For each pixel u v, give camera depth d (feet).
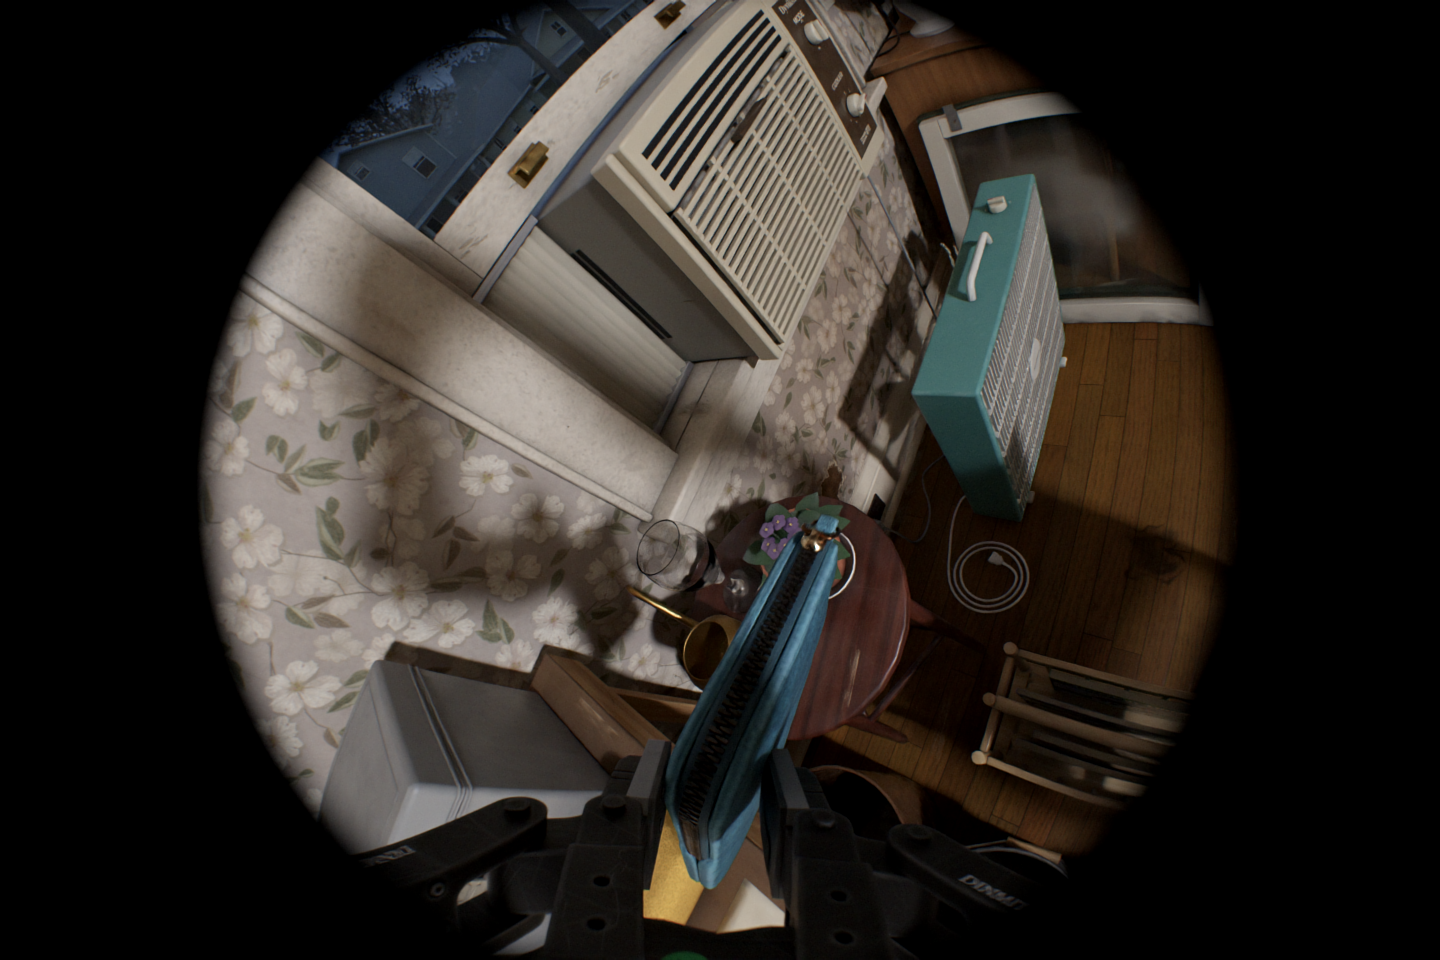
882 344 3.620
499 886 0.242
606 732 1.409
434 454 1.568
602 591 2.141
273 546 1.249
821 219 2.134
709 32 1.595
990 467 2.715
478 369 1.575
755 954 0.172
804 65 1.887
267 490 1.222
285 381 1.219
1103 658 2.584
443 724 1.130
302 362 1.245
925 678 3.228
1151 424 2.933
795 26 1.801
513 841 0.240
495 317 1.677
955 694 3.055
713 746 0.337
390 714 1.053
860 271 3.264
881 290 3.504
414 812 0.833
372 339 1.330
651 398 2.436
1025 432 2.971
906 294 3.803
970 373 2.213
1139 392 3.070
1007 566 3.183
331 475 1.350
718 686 0.373
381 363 1.335
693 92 1.507
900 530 3.867
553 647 2.002
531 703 1.566
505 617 1.832
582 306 2.088
